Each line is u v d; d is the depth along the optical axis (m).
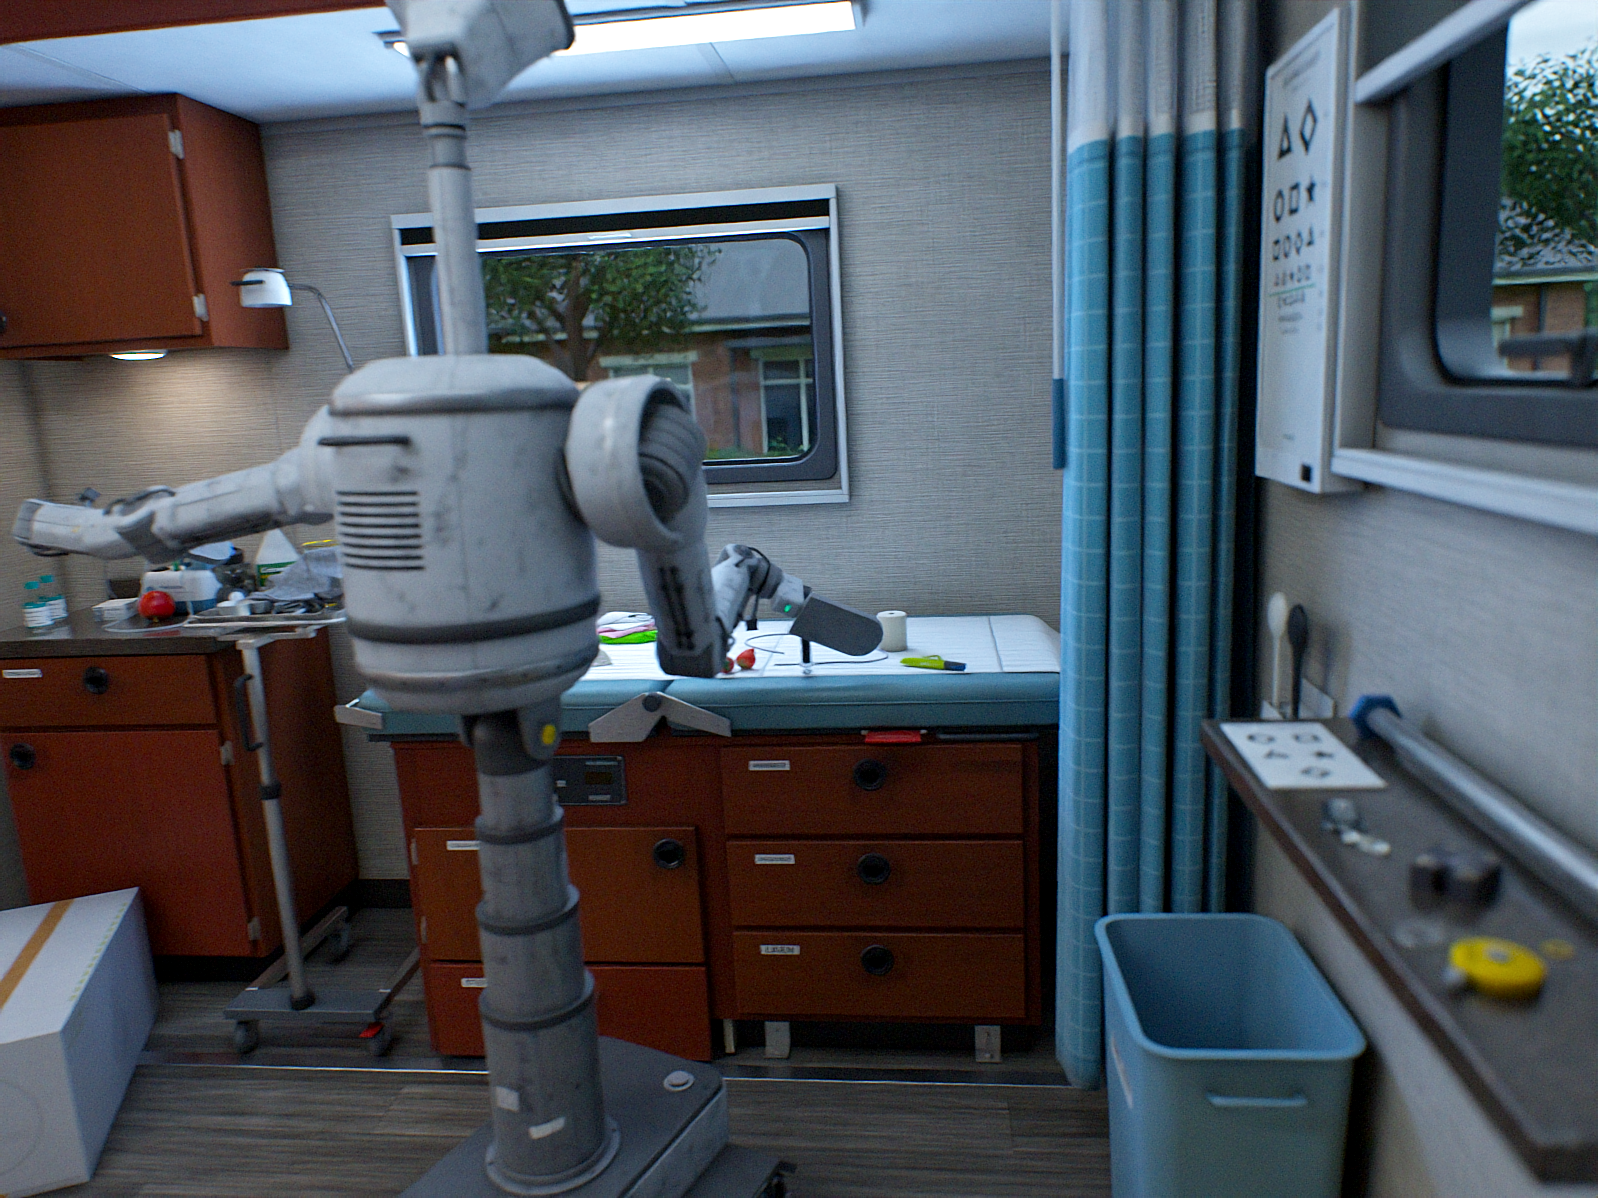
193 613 2.655
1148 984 1.620
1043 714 1.982
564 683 1.402
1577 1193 0.897
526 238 2.575
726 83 2.483
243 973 2.651
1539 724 0.933
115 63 2.133
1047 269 2.498
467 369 1.288
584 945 2.197
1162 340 1.555
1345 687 1.368
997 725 2.000
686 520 1.389
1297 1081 1.284
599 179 2.569
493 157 2.586
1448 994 0.699
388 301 2.680
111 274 2.412
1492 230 1.140
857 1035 2.257
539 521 1.329
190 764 2.466
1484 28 0.935
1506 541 0.978
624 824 2.154
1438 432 1.087
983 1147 1.955
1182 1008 1.621
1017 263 2.502
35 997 2.046
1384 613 1.245
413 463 1.269
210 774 2.465
